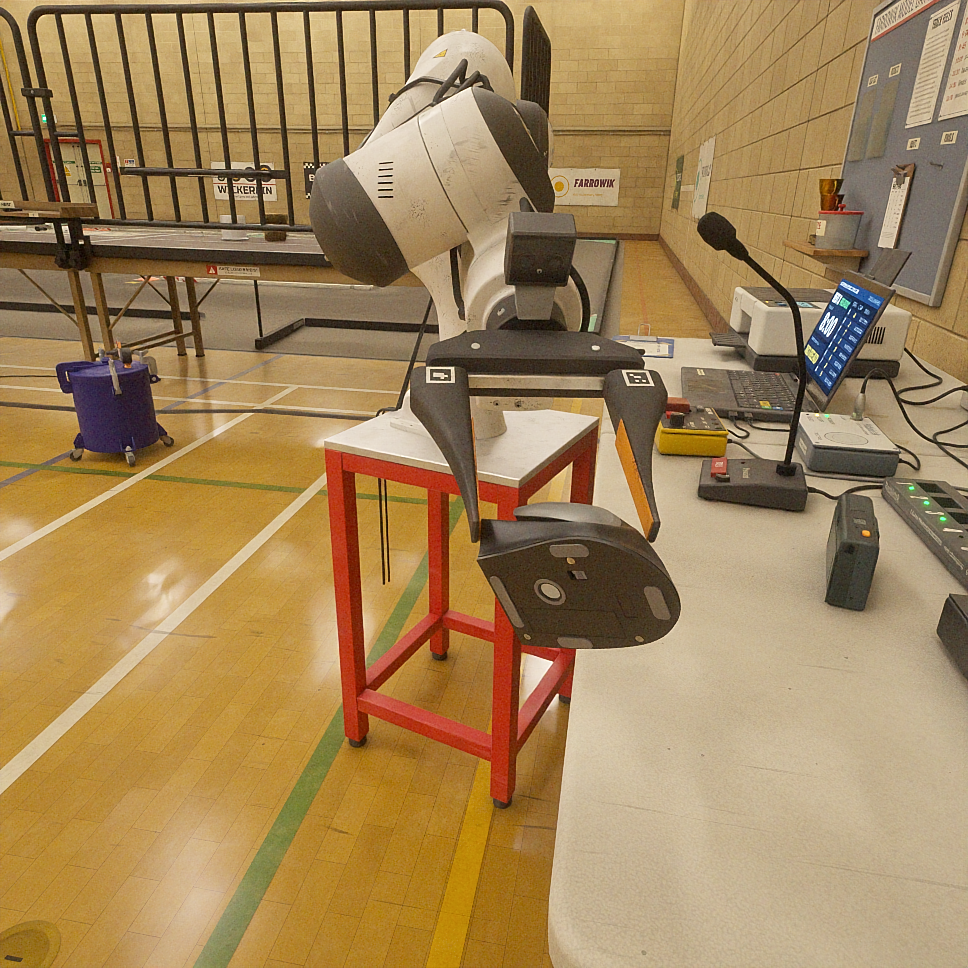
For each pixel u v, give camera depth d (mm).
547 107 4050
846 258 2619
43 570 2225
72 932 1160
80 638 1897
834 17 3385
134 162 19712
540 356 475
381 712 1462
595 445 1452
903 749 523
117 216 20381
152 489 2827
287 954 1129
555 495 2834
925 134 2163
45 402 3912
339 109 18245
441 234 548
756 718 550
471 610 2049
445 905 1207
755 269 863
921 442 1174
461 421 425
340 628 1431
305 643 1889
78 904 1204
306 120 18489
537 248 456
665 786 485
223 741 1553
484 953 1134
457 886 1239
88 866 1270
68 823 1353
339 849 1306
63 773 1466
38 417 3662
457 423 424
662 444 1085
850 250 2540
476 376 474
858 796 481
